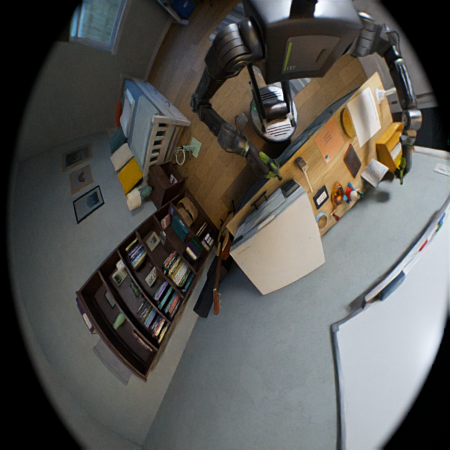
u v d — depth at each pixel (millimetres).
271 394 173
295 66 117
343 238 342
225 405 206
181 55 595
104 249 536
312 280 420
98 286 336
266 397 172
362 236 222
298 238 369
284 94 488
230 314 793
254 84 456
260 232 418
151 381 333
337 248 359
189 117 1122
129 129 813
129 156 940
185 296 927
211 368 457
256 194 558
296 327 336
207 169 1411
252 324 563
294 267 431
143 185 1107
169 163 1329
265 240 425
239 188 1389
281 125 718
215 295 789
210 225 1692
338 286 262
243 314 689
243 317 667
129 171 912
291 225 360
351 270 229
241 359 410
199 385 365
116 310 436
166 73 760
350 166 259
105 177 677
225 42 84
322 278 368
